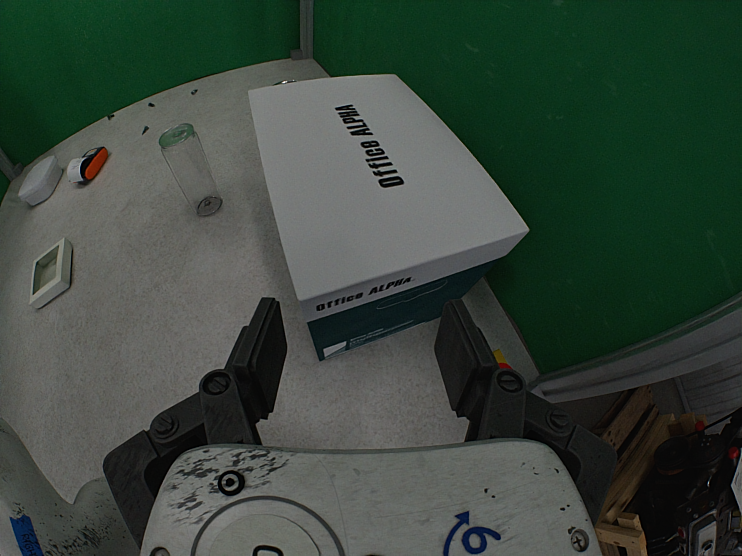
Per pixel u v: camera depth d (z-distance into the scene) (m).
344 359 0.399
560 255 0.324
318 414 0.359
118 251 0.422
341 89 0.306
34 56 0.262
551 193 0.307
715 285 0.138
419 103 0.310
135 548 0.099
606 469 0.055
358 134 0.263
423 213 0.223
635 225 0.215
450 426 0.370
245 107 0.659
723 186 0.110
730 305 0.116
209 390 0.074
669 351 0.173
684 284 0.173
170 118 0.622
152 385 0.335
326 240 0.200
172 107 0.651
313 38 0.781
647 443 0.868
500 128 0.341
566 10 0.166
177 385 0.343
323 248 0.197
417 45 0.401
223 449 0.052
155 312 0.386
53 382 0.286
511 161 0.342
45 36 0.246
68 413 0.273
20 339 0.293
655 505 0.548
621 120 0.184
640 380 0.209
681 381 1.193
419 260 0.202
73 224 0.432
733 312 0.105
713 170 0.115
